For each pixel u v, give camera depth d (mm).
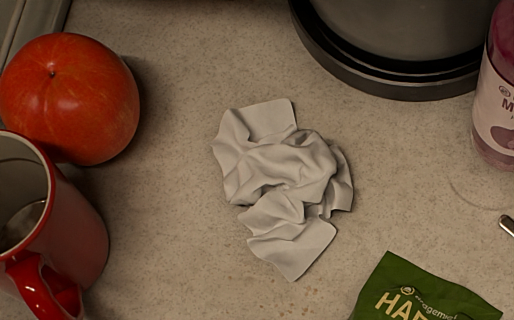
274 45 558
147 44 559
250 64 554
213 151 527
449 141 538
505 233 520
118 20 564
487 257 516
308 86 549
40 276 427
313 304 508
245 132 525
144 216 524
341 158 523
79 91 469
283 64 554
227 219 524
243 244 519
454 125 541
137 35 561
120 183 531
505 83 427
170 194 529
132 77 502
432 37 495
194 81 551
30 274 424
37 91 467
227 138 535
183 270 514
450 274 513
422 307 497
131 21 564
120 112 488
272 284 512
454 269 514
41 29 560
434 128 540
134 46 559
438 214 524
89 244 482
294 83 550
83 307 484
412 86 524
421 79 528
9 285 453
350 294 510
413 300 495
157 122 543
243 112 538
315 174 495
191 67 554
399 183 530
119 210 526
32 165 472
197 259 516
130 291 511
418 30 488
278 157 496
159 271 514
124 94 489
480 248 517
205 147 537
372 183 530
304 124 541
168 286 512
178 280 513
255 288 511
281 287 511
